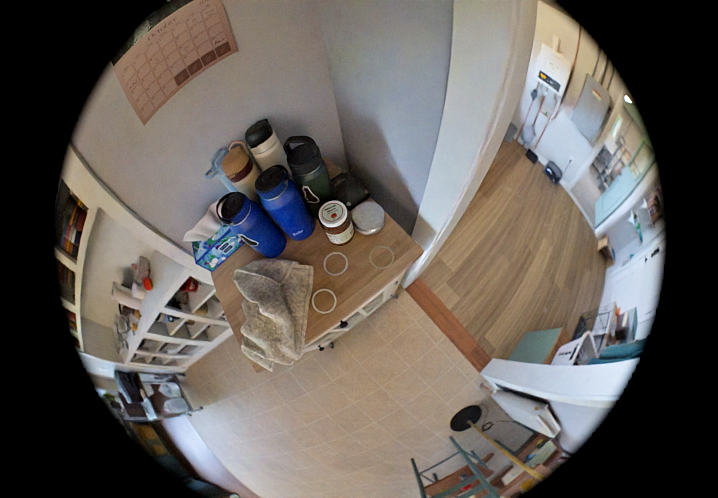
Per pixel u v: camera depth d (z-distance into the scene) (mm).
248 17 144
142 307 463
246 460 548
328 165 659
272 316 400
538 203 1462
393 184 614
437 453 639
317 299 473
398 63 258
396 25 177
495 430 621
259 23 179
